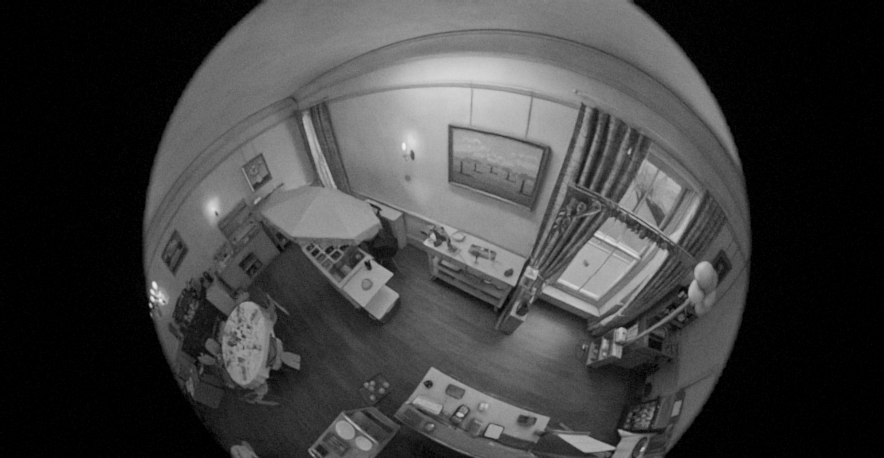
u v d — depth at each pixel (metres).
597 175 1.093
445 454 1.298
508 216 2.064
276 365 1.342
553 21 0.352
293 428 1.128
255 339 1.432
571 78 0.825
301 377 1.802
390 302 2.505
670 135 0.519
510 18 0.469
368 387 1.876
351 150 2.740
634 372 1.573
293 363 1.676
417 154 2.147
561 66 0.788
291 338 2.206
